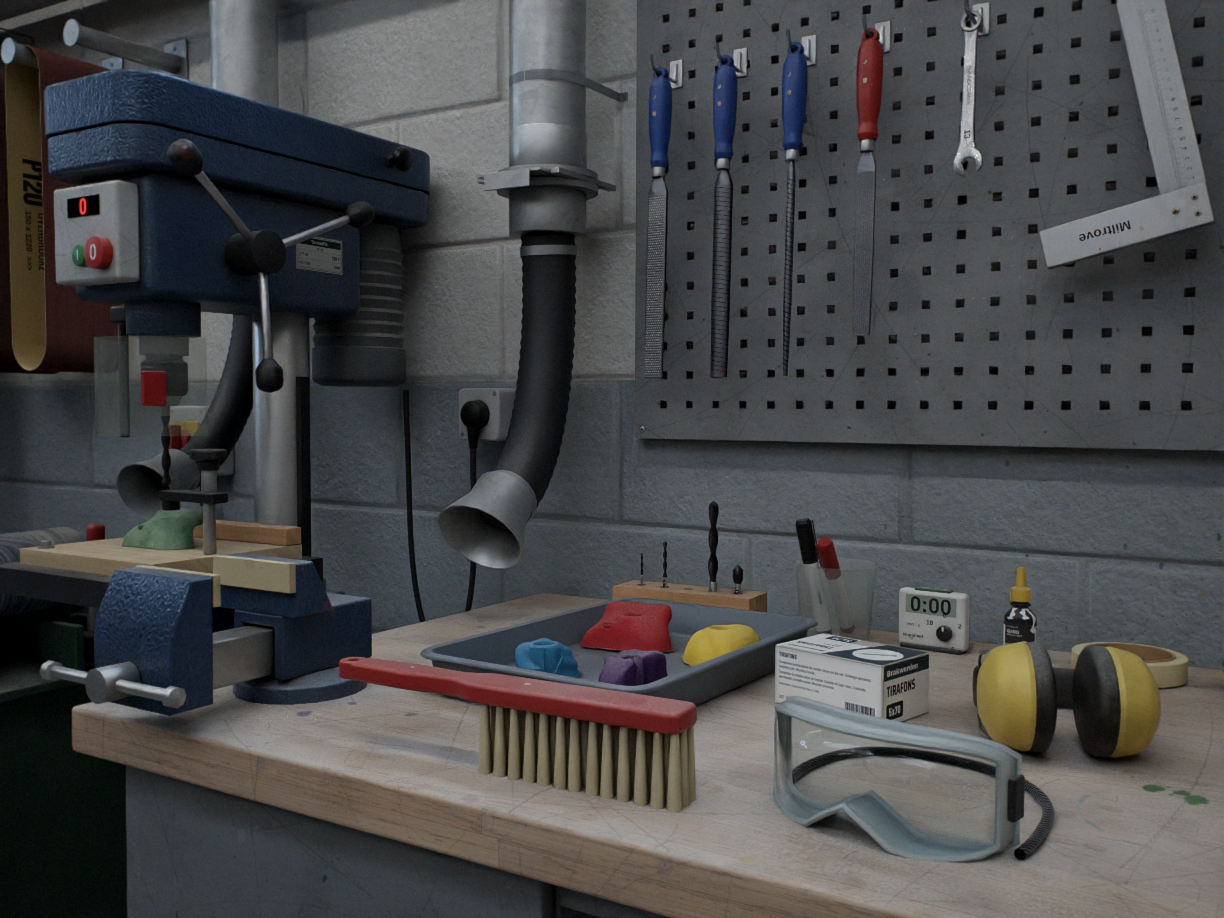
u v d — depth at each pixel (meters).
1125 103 1.137
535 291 1.411
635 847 0.659
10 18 2.211
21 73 1.946
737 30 1.361
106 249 1.218
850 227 1.295
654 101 1.362
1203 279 1.106
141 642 0.864
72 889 1.691
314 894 0.856
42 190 1.883
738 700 0.981
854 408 1.301
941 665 1.119
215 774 0.858
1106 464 1.180
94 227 1.241
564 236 1.408
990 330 1.216
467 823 0.726
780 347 1.347
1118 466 1.174
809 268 1.324
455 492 1.657
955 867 0.628
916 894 0.593
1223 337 1.099
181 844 0.939
